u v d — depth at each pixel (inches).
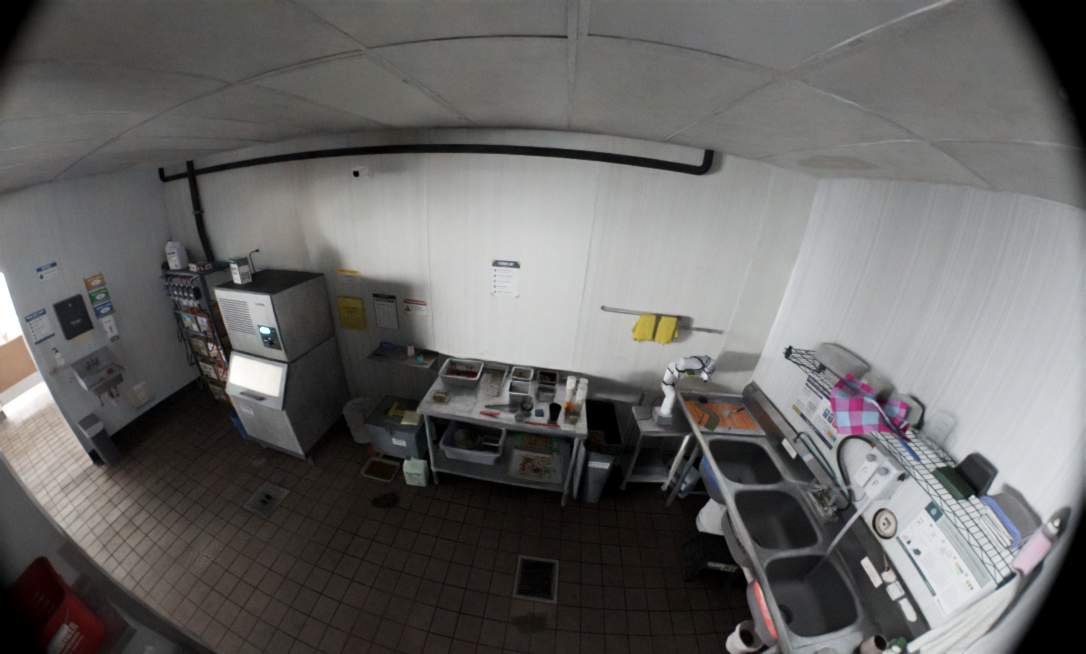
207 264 85.07
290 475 88.29
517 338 94.26
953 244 28.61
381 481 93.07
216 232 93.43
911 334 37.30
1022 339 16.40
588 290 84.96
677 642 53.71
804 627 37.35
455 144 71.74
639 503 92.60
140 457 74.57
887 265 43.33
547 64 32.03
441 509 86.70
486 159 74.12
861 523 39.73
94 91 15.74
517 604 63.43
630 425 96.29
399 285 92.19
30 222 37.17
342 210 84.35
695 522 85.16
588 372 95.92
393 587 63.48
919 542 26.64
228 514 69.46
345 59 28.67
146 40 13.16
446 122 66.04
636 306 84.92
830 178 58.09
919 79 12.56
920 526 27.56
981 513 17.72
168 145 52.97
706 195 70.14
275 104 42.11
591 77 34.68
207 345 89.34
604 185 73.08
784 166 61.88
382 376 108.64
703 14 17.25
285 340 78.74
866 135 27.94
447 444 96.68
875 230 46.10
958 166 21.15
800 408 65.33
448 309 93.33
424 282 90.65
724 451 76.99
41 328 45.43
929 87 12.57
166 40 14.68
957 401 26.62
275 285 78.82
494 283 87.80
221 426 100.32
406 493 90.30
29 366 67.82
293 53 25.24
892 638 22.45
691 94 34.42
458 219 81.50
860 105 21.62
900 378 38.76
